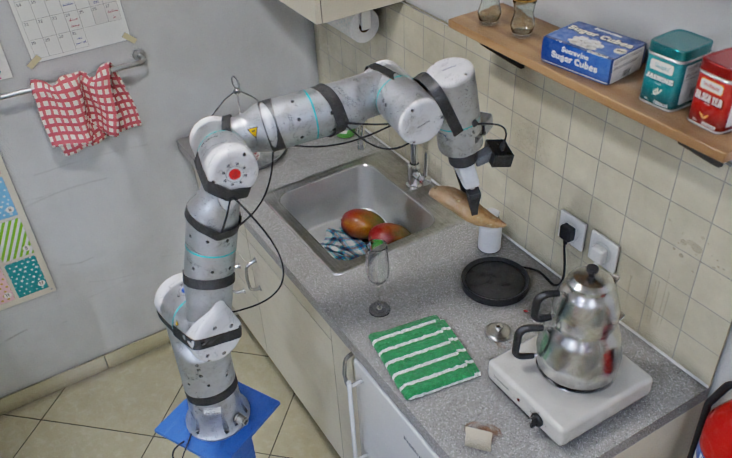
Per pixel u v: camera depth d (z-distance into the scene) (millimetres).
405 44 2278
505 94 1949
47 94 2314
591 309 1513
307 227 2523
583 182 1815
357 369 1903
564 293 1543
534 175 1966
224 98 2730
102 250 2779
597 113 1695
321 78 2881
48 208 2587
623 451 1640
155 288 2994
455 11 2023
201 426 1839
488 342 1849
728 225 1506
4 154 2420
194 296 1551
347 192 2548
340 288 2030
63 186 2575
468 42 2007
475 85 1507
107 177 2643
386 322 1918
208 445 1837
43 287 2719
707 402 1598
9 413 2909
